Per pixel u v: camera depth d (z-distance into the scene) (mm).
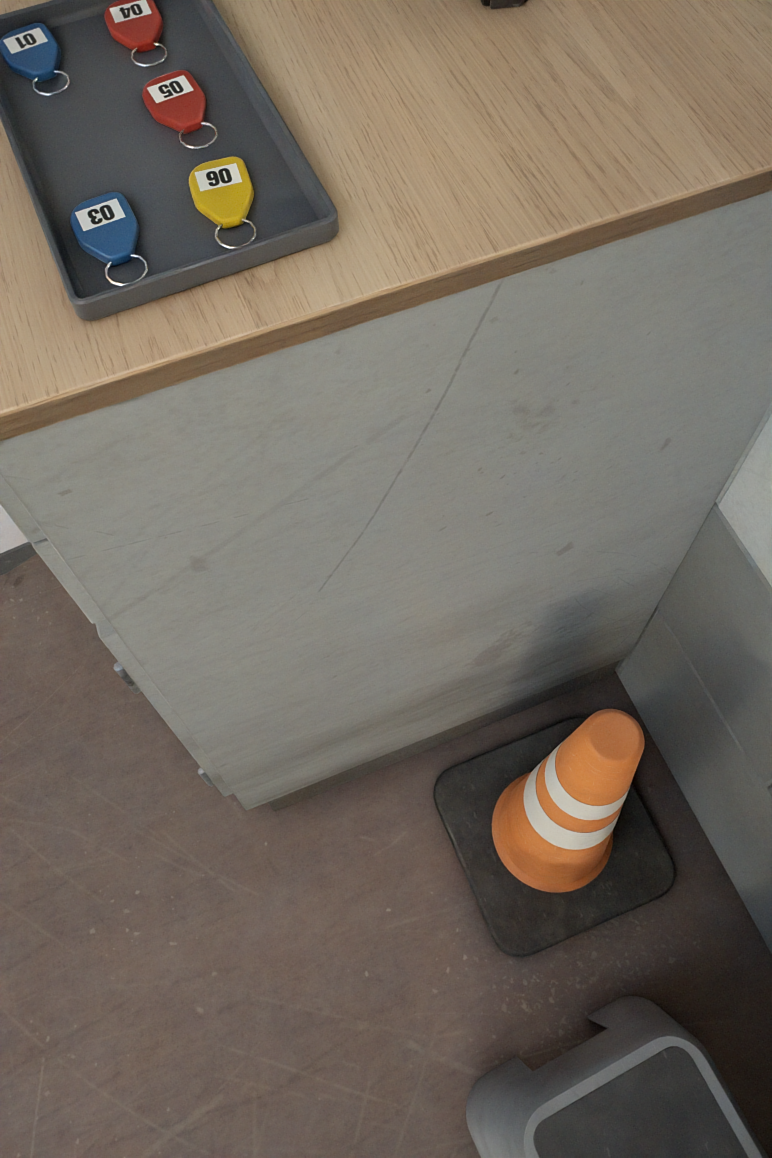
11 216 522
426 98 560
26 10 583
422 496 695
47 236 492
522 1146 936
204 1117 1142
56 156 538
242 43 588
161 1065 1169
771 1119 1128
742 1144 931
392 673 1000
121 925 1247
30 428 477
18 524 574
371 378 551
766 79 561
